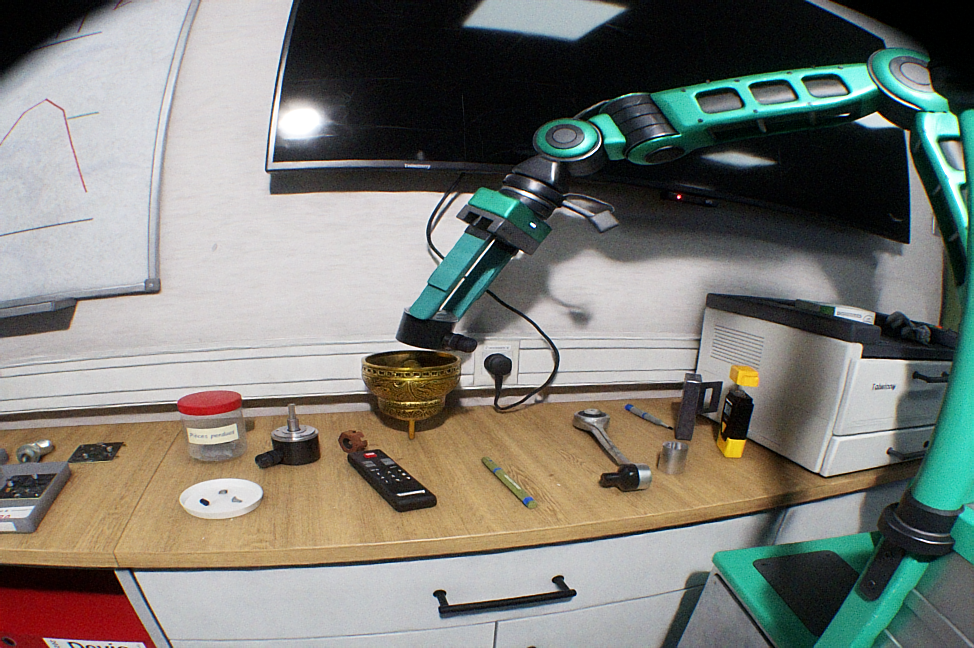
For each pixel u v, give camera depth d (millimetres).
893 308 1123
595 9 614
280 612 548
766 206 837
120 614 620
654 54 672
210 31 566
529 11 601
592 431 793
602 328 958
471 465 706
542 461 725
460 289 638
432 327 600
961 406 189
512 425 862
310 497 601
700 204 812
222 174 700
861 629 237
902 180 881
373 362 771
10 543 428
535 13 604
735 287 988
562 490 640
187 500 569
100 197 648
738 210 921
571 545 598
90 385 734
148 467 652
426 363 805
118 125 600
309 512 567
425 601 585
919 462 720
